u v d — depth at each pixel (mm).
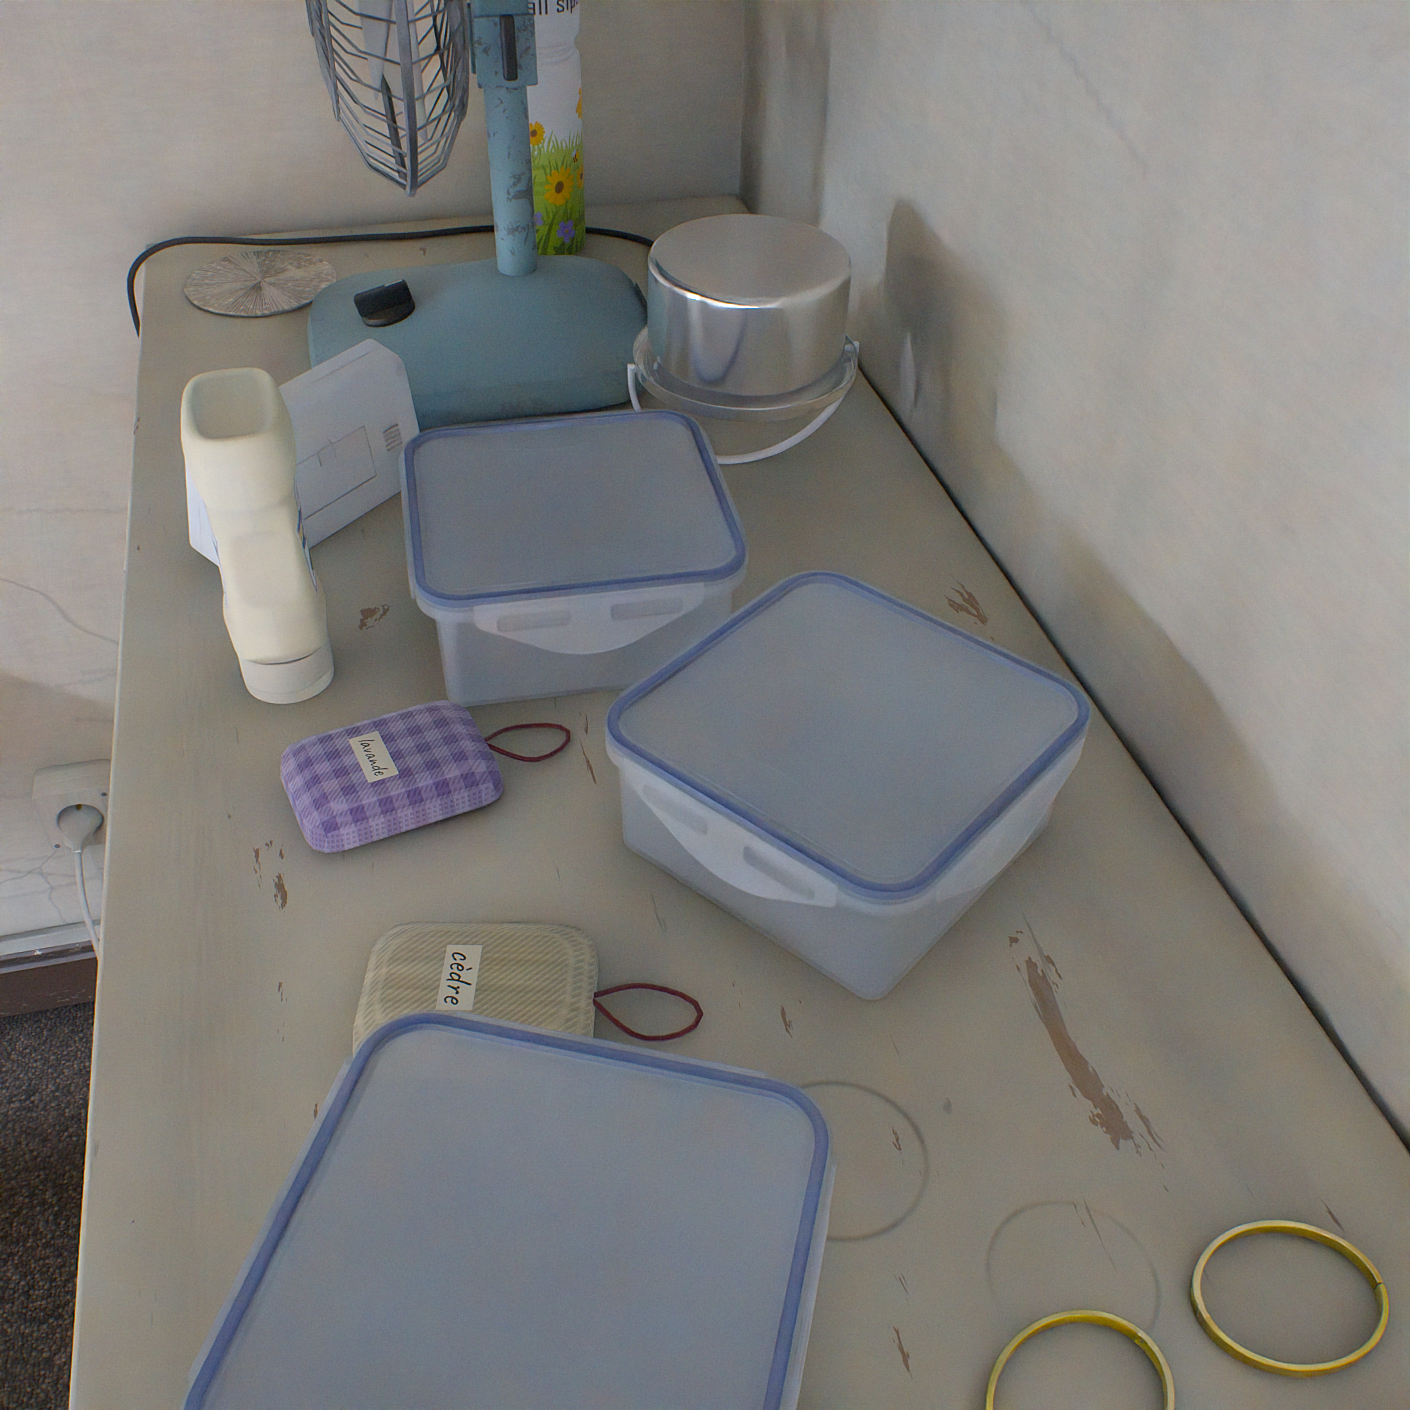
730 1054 543
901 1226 492
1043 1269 481
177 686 698
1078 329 669
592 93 1099
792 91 1009
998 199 728
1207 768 619
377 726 645
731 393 770
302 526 640
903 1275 479
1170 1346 462
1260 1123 525
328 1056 540
